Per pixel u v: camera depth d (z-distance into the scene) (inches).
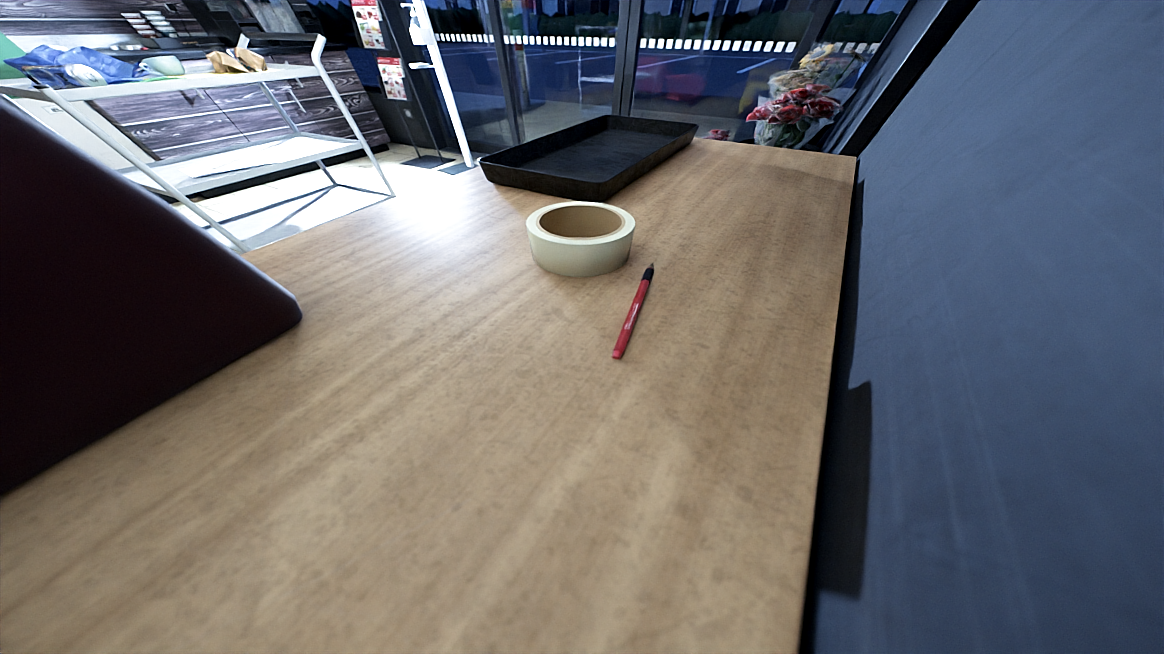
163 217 6.78
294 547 5.88
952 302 6.32
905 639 3.91
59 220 5.71
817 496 6.90
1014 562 3.37
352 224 15.14
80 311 6.23
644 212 16.14
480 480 6.74
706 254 13.26
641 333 9.91
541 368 8.91
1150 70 5.06
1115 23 6.35
